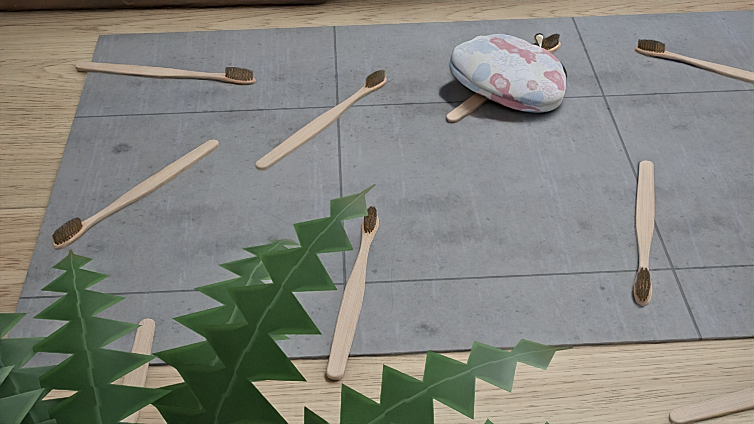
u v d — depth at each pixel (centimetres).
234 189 97.1
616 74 111.3
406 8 123.8
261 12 123.6
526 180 97.4
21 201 96.7
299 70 113.0
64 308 52.7
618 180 97.2
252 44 117.4
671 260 88.6
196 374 48.5
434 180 97.6
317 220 50.2
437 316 83.9
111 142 103.2
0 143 103.9
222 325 48.6
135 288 87.0
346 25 120.3
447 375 47.0
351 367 80.2
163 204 95.5
